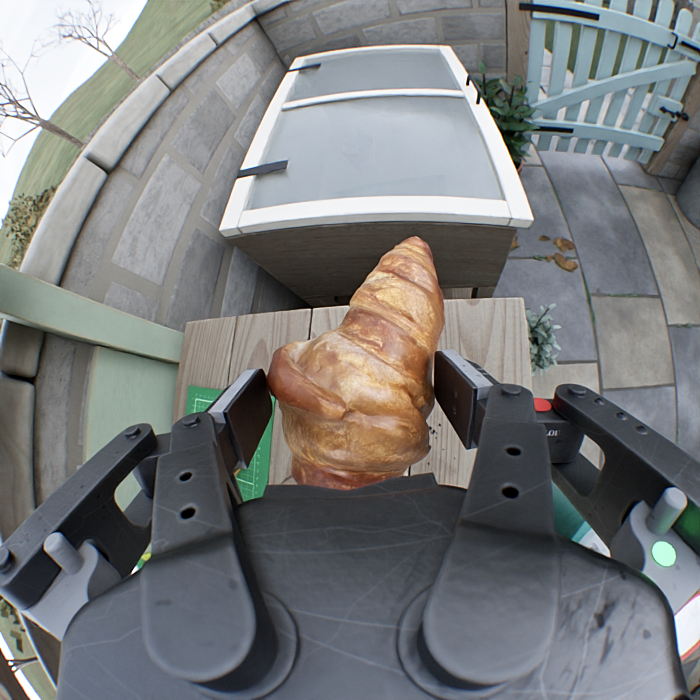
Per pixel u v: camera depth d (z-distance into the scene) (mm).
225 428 72
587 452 794
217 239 598
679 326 698
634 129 900
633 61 340
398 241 491
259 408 97
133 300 396
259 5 470
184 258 506
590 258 940
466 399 75
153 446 60
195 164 495
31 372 211
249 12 473
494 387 66
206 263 569
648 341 766
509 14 419
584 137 844
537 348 748
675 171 693
